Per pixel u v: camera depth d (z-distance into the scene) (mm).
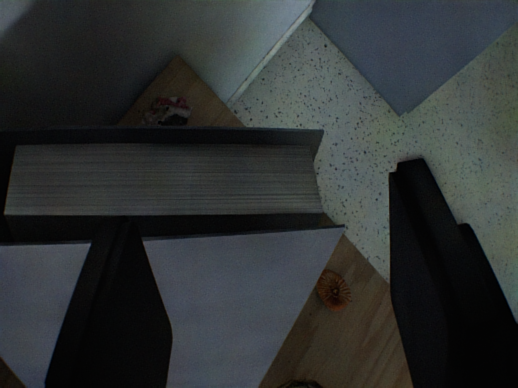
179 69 608
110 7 386
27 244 227
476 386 55
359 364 591
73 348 64
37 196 256
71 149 278
